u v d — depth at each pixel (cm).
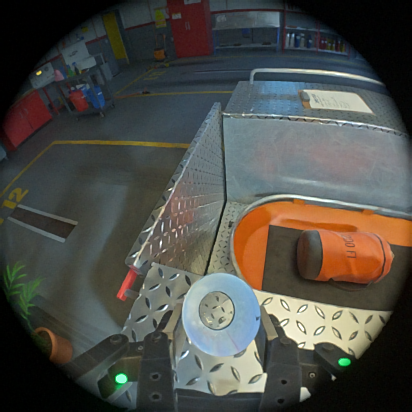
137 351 8.2
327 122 71.4
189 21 526.4
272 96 89.1
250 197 118.8
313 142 79.8
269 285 87.7
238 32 566.3
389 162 73.1
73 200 215.4
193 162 60.9
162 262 49.9
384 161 73.8
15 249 179.2
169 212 49.5
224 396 5.5
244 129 85.6
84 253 166.2
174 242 55.6
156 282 39.0
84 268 156.3
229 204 126.6
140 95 417.8
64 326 126.0
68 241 177.3
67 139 329.7
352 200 95.9
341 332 28.4
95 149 285.3
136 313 35.4
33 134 384.1
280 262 93.9
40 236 186.3
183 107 337.3
